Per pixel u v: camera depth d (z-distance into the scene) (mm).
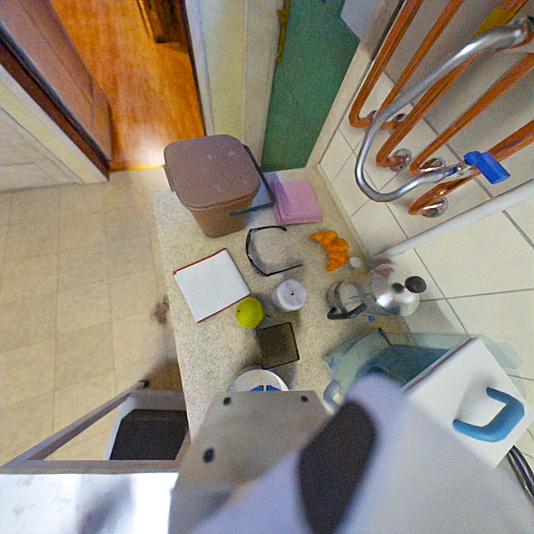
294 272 496
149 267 1309
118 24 2318
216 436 106
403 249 376
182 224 494
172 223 491
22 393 973
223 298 436
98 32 2194
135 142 1691
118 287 1231
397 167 394
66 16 2208
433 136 329
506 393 199
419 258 406
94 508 413
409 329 476
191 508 76
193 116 1935
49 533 391
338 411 59
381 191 452
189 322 411
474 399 207
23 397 969
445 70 164
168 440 765
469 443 190
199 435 107
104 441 957
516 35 148
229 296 439
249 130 1427
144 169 1600
